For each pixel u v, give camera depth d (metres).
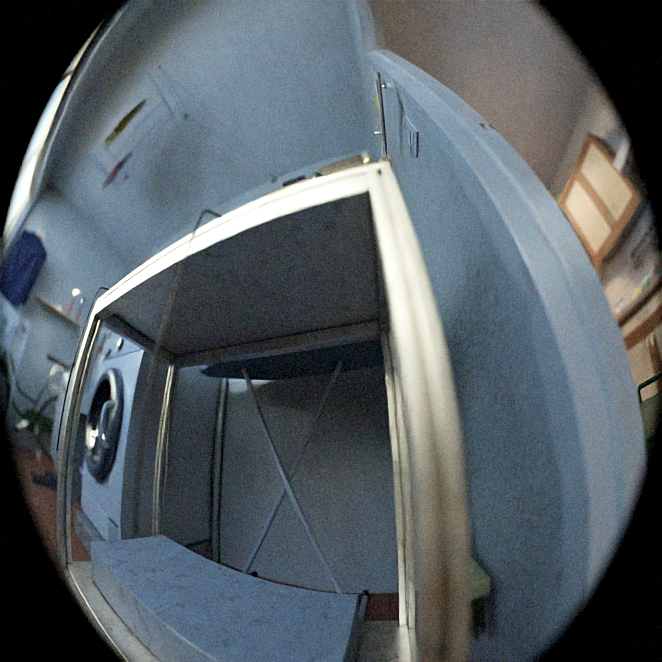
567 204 1.341
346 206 0.293
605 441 0.094
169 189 1.829
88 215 1.677
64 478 0.257
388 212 0.251
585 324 0.135
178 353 0.785
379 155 1.231
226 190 1.997
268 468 0.953
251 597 0.313
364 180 0.281
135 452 0.585
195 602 0.247
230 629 0.210
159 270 0.357
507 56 0.865
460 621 0.085
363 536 0.741
